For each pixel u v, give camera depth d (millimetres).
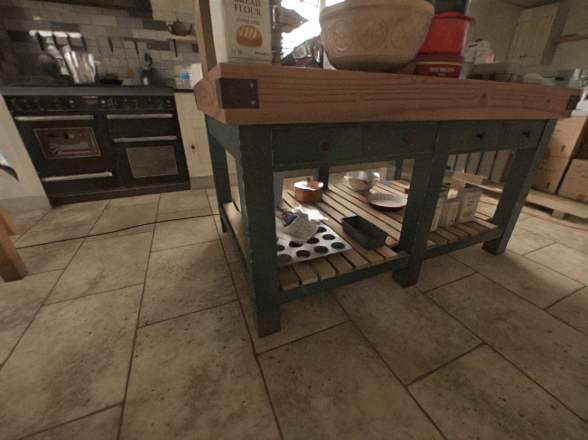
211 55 1074
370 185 1799
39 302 1134
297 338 984
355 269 1058
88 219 1930
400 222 1442
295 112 653
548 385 821
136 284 1260
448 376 850
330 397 787
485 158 1605
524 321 1066
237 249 1196
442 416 740
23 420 712
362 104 721
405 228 1167
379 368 875
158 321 1051
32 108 1806
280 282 952
